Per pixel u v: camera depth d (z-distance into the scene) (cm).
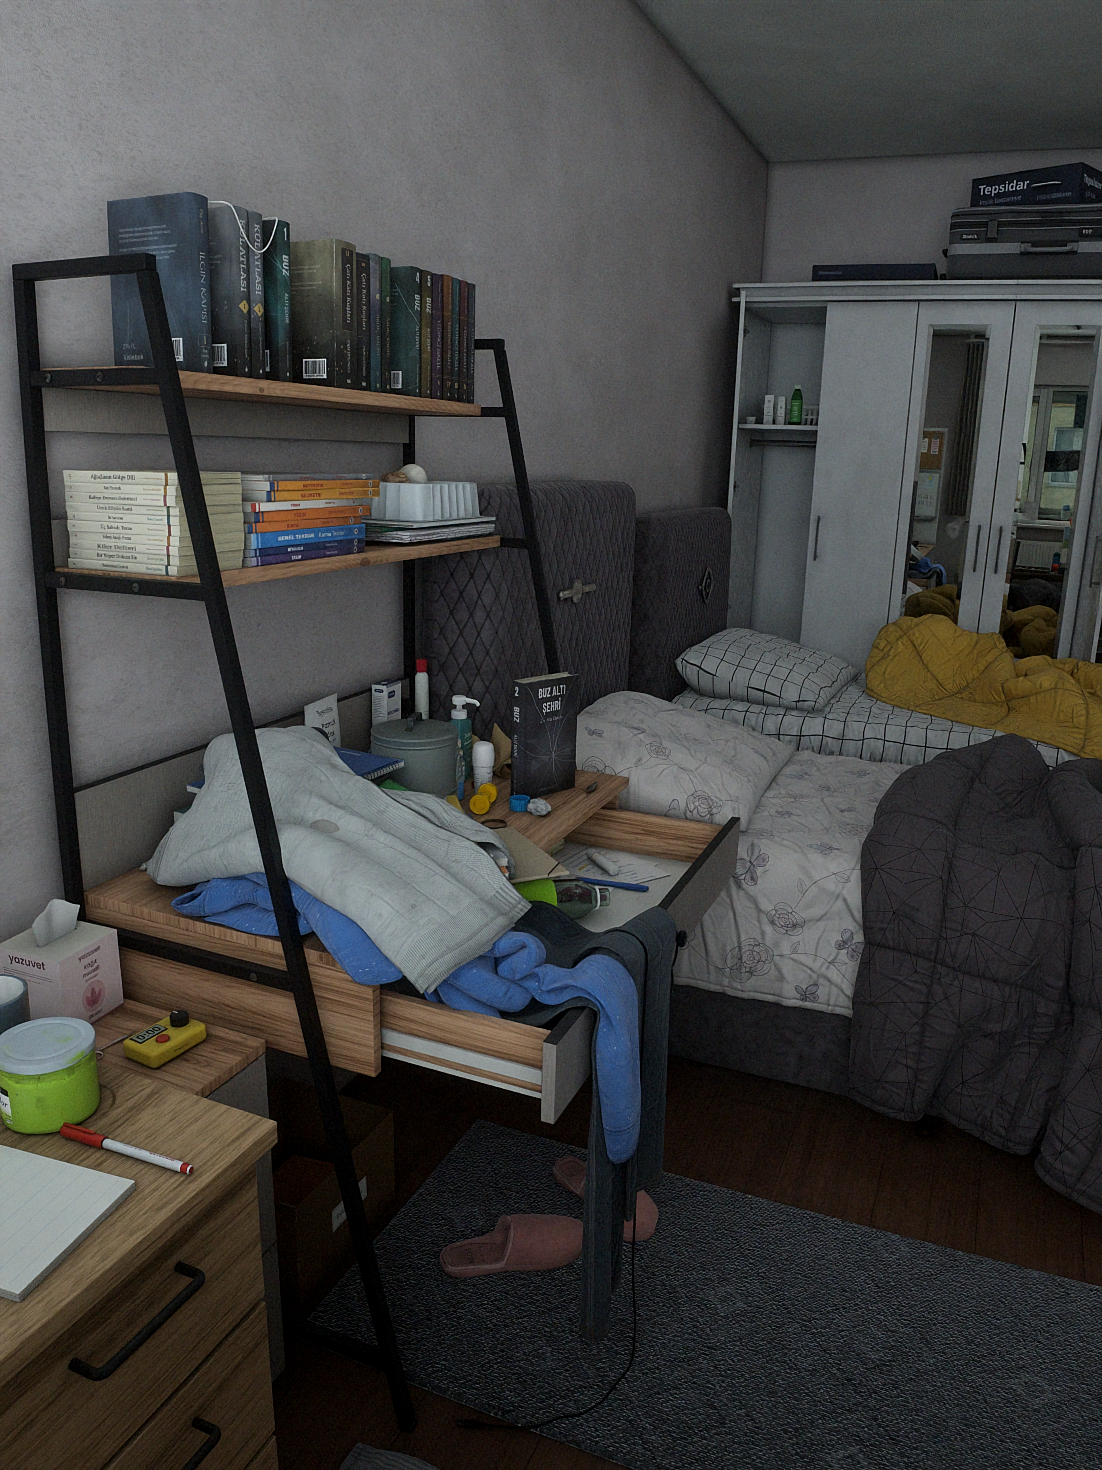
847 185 477.4
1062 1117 189.3
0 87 128.8
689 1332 173.2
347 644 219.3
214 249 147.2
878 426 440.0
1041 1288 183.4
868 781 277.2
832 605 464.3
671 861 217.0
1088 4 298.7
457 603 234.6
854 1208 205.1
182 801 174.6
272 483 151.7
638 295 350.3
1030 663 379.4
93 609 155.8
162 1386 95.9
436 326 198.7
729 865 211.1
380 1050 143.0
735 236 450.5
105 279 149.1
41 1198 90.7
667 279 375.4
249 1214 105.9
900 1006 204.6
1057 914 199.9
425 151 221.0
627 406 354.0
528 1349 168.9
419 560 241.7
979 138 433.2
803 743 348.0
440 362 201.7
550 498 255.4
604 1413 157.3
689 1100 239.7
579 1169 211.3
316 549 164.2
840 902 220.1
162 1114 104.9
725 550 424.2
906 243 473.6
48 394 139.4
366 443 216.0
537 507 247.8
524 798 202.0
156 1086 109.5
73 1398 85.2
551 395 296.6
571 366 306.8
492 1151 218.8
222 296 148.4
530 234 271.5
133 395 153.2
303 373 173.3
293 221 185.3
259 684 194.3
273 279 155.7
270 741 156.7
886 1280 185.3
